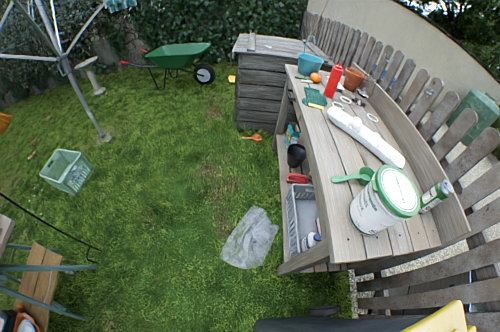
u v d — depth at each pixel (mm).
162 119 1876
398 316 518
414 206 275
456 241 349
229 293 965
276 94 1421
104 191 1309
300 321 675
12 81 2128
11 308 505
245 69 1258
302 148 1227
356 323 430
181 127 1816
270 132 1787
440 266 394
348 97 828
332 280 1016
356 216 384
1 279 251
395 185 304
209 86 2391
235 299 928
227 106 2033
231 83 2402
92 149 1585
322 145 574
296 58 1124
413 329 174
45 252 673
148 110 1980
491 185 237
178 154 1584
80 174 1268
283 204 1085
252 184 1439
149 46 2674
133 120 1882
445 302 315
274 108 1543
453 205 336
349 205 432
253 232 1164
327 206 439
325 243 459
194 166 1516
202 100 2146
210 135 1754
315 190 587
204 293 942
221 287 984
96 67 2780
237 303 931
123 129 1790
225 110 2025
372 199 325
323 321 593
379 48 758
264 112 1588
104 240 1068
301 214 1044
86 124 1873
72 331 617
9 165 1365
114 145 1609
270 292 977
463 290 263
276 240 1181
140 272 981
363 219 361
